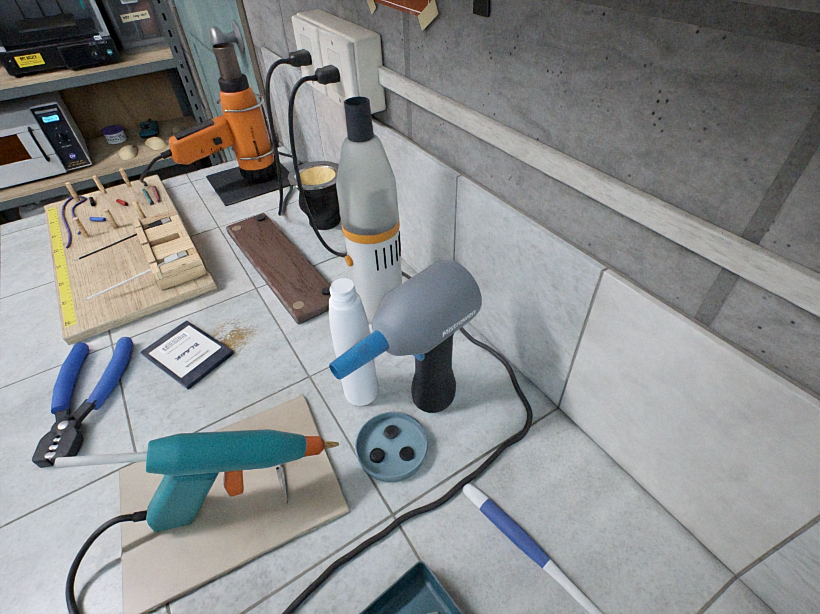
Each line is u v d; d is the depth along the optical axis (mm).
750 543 369
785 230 272
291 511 446
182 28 1569
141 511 426
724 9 257
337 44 558
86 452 510
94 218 811
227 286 703
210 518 445
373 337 398
